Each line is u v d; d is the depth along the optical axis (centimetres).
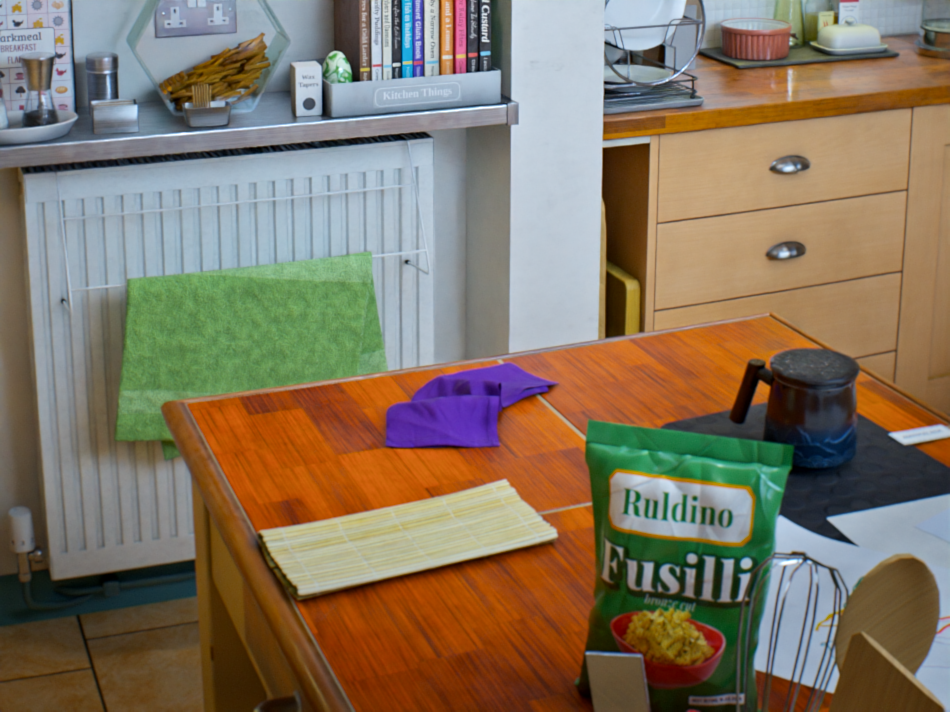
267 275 258.1
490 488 140.9
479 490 140.5
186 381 255.4
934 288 322.6
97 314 261.0
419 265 280.6
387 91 261.2
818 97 303.1
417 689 111.0
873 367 320.0
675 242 297.7
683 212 297.3
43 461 261.4
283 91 279.1
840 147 308.1
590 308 284.3
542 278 279.8
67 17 253.0
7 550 274.6
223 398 164.7
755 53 335.1
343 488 143.7
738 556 102.5
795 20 358.5
